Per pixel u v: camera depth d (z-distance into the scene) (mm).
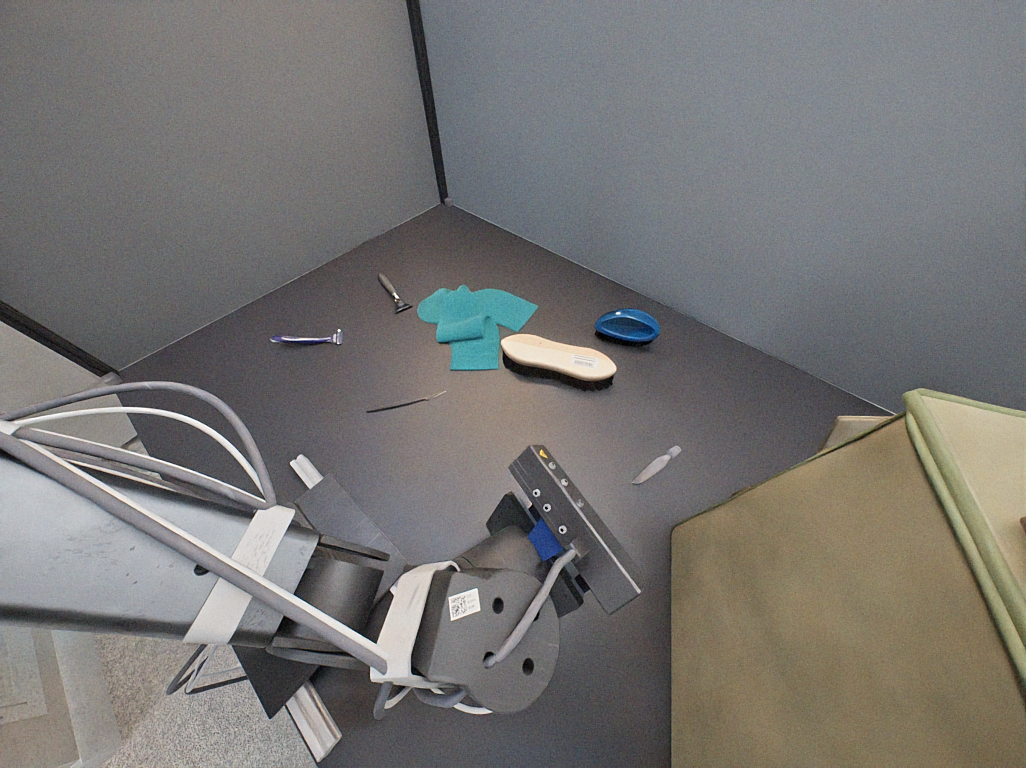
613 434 554
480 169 844
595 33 517
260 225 690
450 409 585
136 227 558
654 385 611
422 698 185
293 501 495
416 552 454
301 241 767
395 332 695
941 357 487
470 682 153
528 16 562
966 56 332
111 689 939
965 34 325
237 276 708
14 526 130
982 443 168
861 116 398
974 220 391
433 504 491
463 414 579
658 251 670
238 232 668
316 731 343
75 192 492
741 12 409
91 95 458
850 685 182
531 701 161
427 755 344
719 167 520
